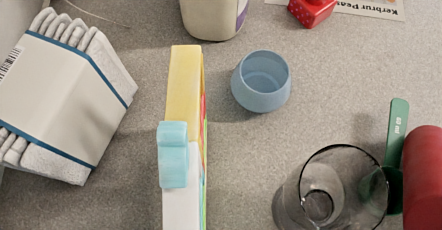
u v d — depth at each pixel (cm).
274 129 38.7
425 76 40.8
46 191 36.6
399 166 33.5
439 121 38.8
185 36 43.1
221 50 42.3
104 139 35.6
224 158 37.7
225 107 39.7
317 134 38.5
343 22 43.6
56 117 25.3
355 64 41.5
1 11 36.1
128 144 38.4
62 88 25.3
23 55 26.3
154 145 38.3
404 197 24.5
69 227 35.2
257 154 37.8
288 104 39.7
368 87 40.4
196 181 17.9
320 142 38.1
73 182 32.4
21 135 23.8
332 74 41.0
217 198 36.2
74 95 26.6
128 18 44.2
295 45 42.4
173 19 44.0
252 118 39.2
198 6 35.5
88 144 32.4
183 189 17.8
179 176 16.8
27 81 25.3
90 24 44.0
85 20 44.2
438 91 40.1
